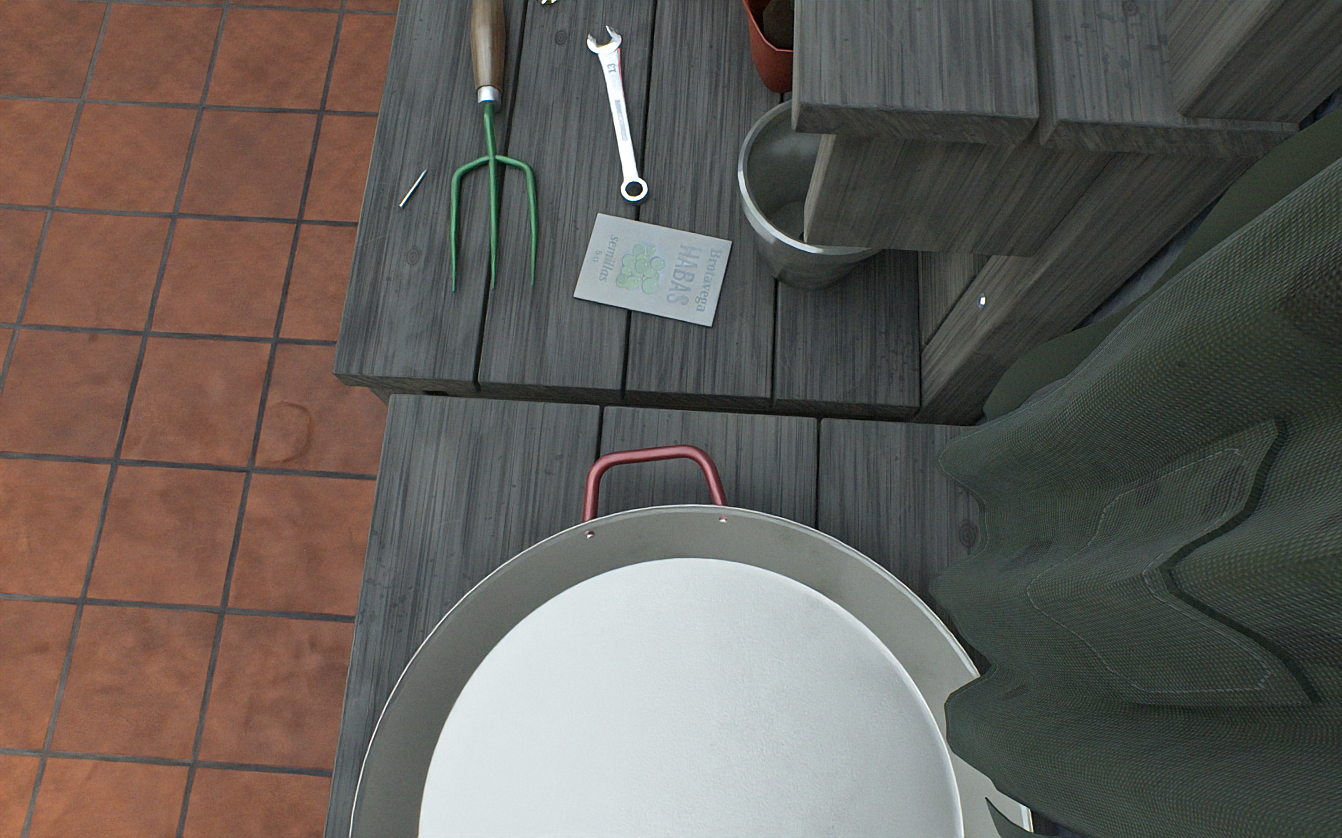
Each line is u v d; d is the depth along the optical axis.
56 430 1.565
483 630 0.521
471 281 0.702
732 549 0.539
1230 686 0.266
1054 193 0.404
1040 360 0.415
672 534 0.531
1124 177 0.369
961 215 0.427
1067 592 0.314
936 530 0.556
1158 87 0.331
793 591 0.542
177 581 1.491
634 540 0.531
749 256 0.708
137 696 1.439
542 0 0.778
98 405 1.578
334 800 0.513
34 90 1.761
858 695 0.525
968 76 0.332
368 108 1.746
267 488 1.535
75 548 1.507
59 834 1.382
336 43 1.789
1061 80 0.332
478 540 0.555
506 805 0.509
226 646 1.461
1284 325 0.230
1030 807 0.414
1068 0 0.342
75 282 1.644
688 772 0.513
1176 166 0.357
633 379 0.679
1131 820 0.292
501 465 0.568
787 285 0.698
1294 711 0.250
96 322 1.622
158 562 1.500
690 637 0.535
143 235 1.671
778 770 0.513
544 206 0.721
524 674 0.529
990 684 0.461
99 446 1.557
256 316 1.624
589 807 0.508
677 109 0.745
